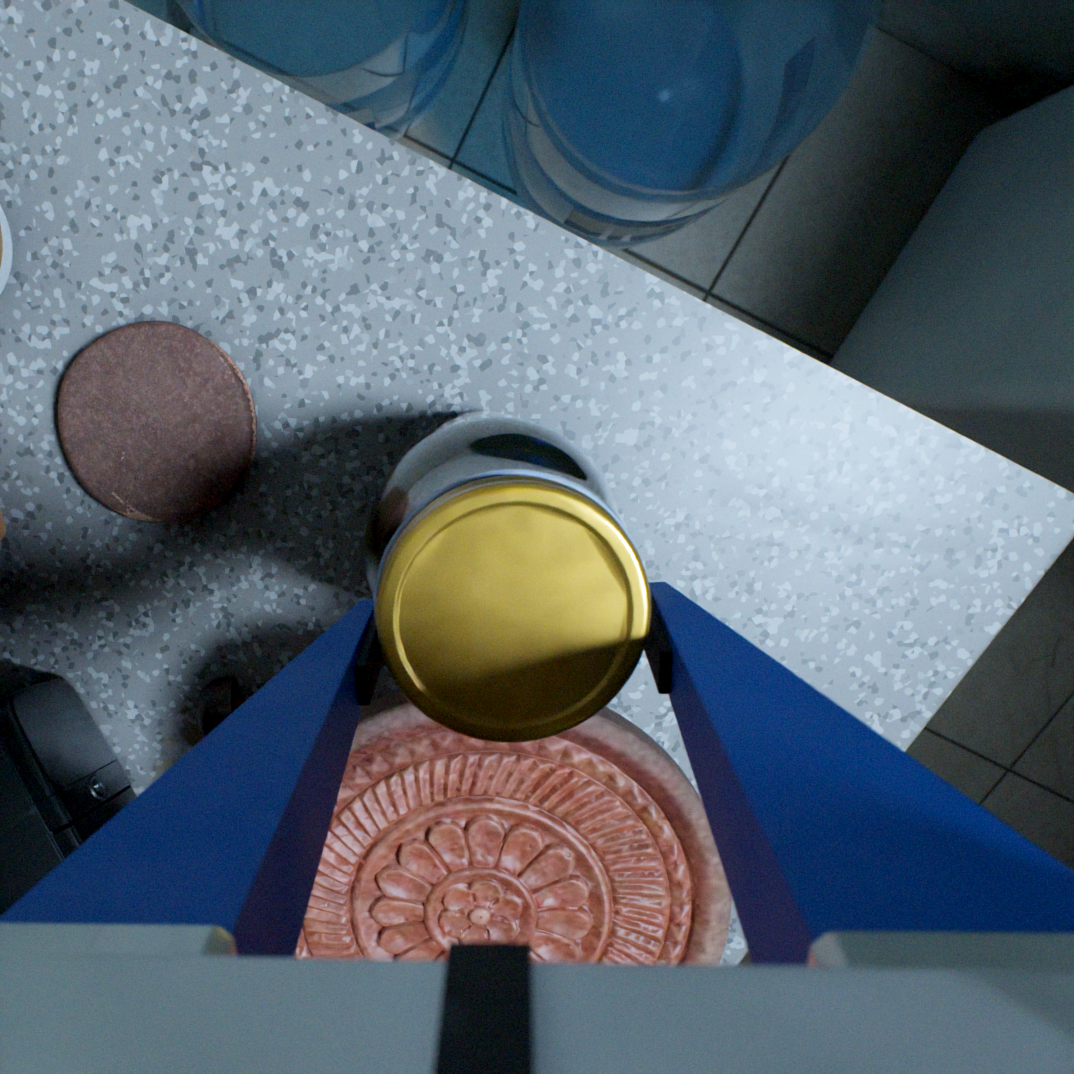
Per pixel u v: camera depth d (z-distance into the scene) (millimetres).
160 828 107
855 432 271
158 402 277
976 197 899
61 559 309
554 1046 52
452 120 1039
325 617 306
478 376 277
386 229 266
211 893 94
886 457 272
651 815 218
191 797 114
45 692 303
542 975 57
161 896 94
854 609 287
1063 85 915
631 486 282
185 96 260
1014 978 52
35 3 257
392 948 236
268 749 124
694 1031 52
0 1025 59
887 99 991
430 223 265
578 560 145
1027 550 276
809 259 1047
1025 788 1220
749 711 118
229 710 301
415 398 280
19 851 286
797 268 1052
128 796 321
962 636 287
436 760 219
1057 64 889
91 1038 57
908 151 1004
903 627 288
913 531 278
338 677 145
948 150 1000
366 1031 55
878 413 269
